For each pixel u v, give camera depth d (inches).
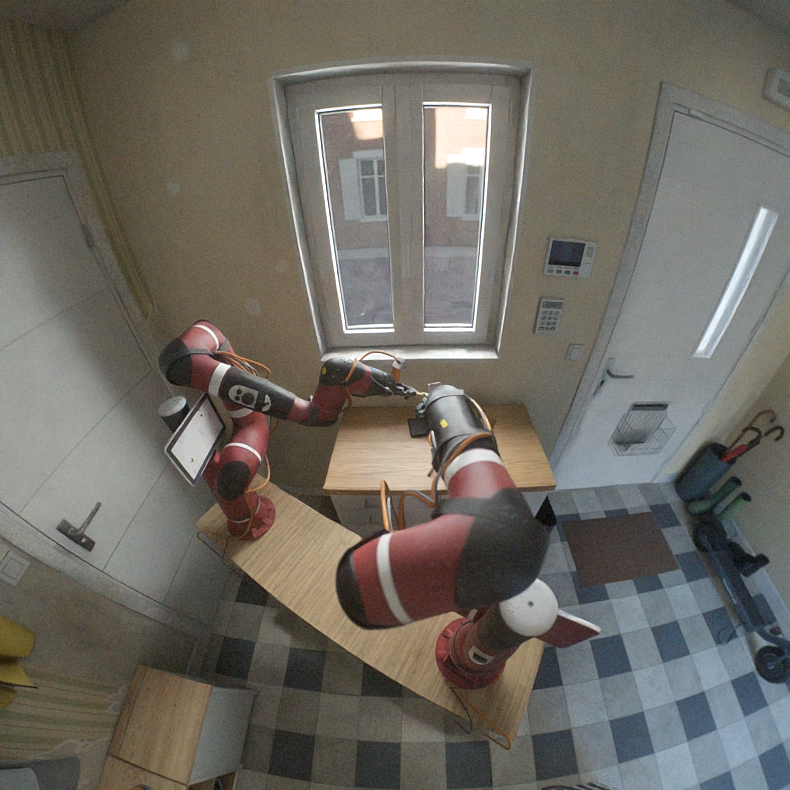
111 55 19.28
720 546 58.41
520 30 21.60
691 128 25.72
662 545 63.23
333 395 29.37
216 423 34.65
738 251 35.45
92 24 15.97
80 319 29.55
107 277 33.01
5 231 17.97
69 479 28.03
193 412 30.18
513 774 33.35
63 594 24.35
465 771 34.42
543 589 14.31
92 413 32.12
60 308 26.46
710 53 18.96
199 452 30.83
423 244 42.28
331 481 44.82
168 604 42.10
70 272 27.10
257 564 37.54
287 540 40.63
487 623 16.60
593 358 50.64
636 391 56.01
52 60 15.55
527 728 38.94
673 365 51.37
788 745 24.00
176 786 20.94
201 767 25.24
